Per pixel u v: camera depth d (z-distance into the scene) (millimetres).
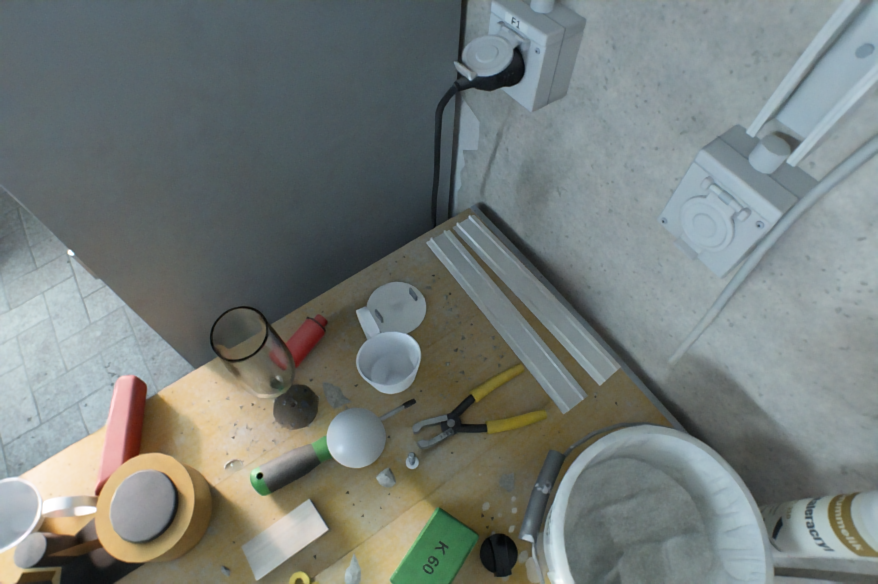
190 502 487
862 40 261
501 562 495
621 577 435
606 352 629
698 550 457
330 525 530
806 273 360
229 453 569
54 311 1571
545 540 500
